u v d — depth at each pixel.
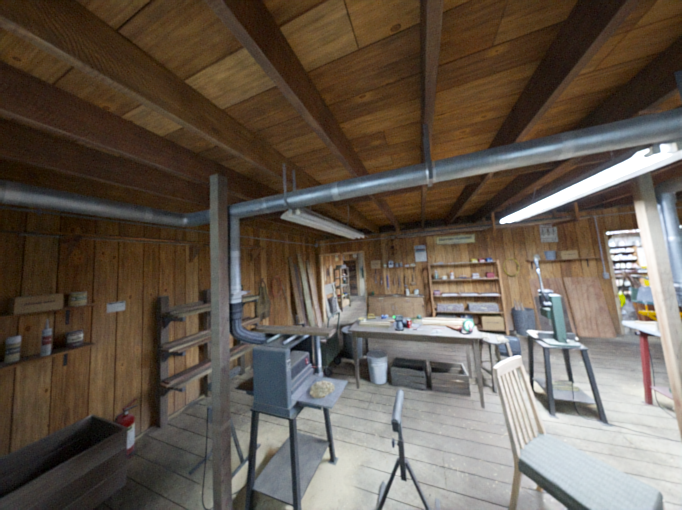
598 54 1.100
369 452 1.980
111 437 1.727
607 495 1.106
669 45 1.073
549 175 2.139
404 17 0.876
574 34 0.881
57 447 1.812
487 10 0.869
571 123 1.695
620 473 1.215
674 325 1.853
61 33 0.709
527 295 4.785
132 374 2.390
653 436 1.941
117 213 1.526
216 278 1.597
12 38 0.854
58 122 1.073
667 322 1.870
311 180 2.360
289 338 1.701
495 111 1.494
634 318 5.069
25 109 0.982
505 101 1.401
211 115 1.229
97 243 2.228
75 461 1.544
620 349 3.609
